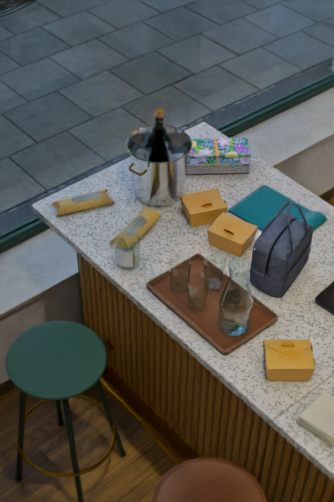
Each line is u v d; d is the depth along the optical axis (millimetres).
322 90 4182
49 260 3236
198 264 2572
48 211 2759
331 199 4287
